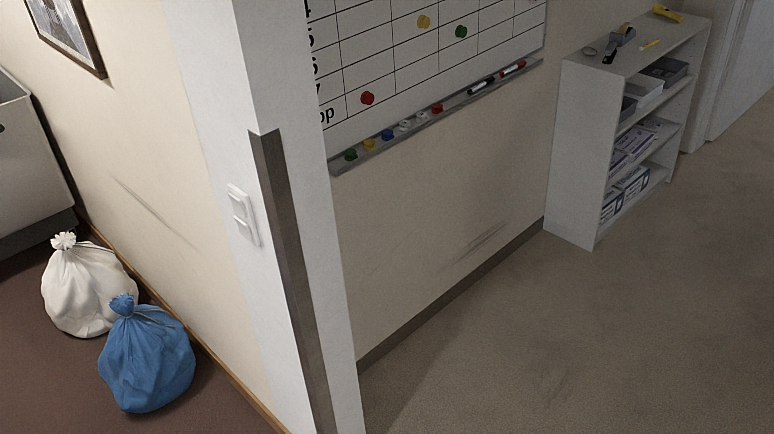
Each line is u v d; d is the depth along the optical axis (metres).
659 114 3.126
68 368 2.479
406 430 2.159
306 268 1.445
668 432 2.088
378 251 2.132
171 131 1.562
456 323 2.552
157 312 2.332
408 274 2.330
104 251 2.598
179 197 1.777
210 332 2.285
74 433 2.227
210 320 2.196
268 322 1.701
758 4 3.135
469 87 2.082
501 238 2.759
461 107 1.985
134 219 2.356
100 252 2.584
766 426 2.081
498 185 2.542
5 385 2.426
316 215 1.395
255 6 1.067
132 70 1.569
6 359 2.537
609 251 2.855
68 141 2.615
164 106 1.514
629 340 2.422
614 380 2.274
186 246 1.971
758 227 2.927
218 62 1.176
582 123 2.557
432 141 2.094
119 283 2.576
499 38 2.095
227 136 1.310
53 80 2.294
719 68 3.198
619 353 2.374
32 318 2.725
